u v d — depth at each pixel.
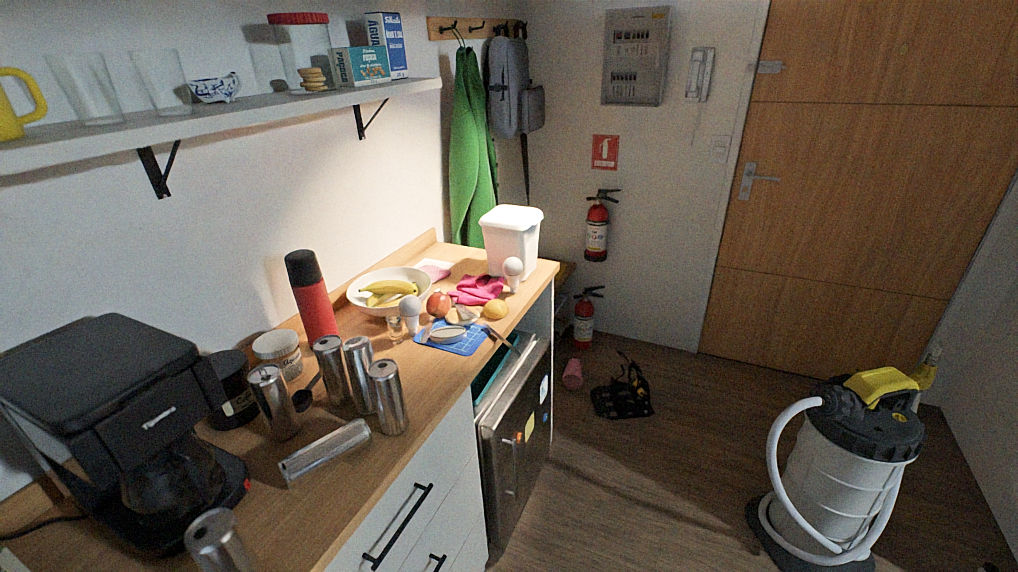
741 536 1.587
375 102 1.328
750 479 1.785
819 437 1.301
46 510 0.772
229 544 0.567
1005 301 1.779
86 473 0.560
